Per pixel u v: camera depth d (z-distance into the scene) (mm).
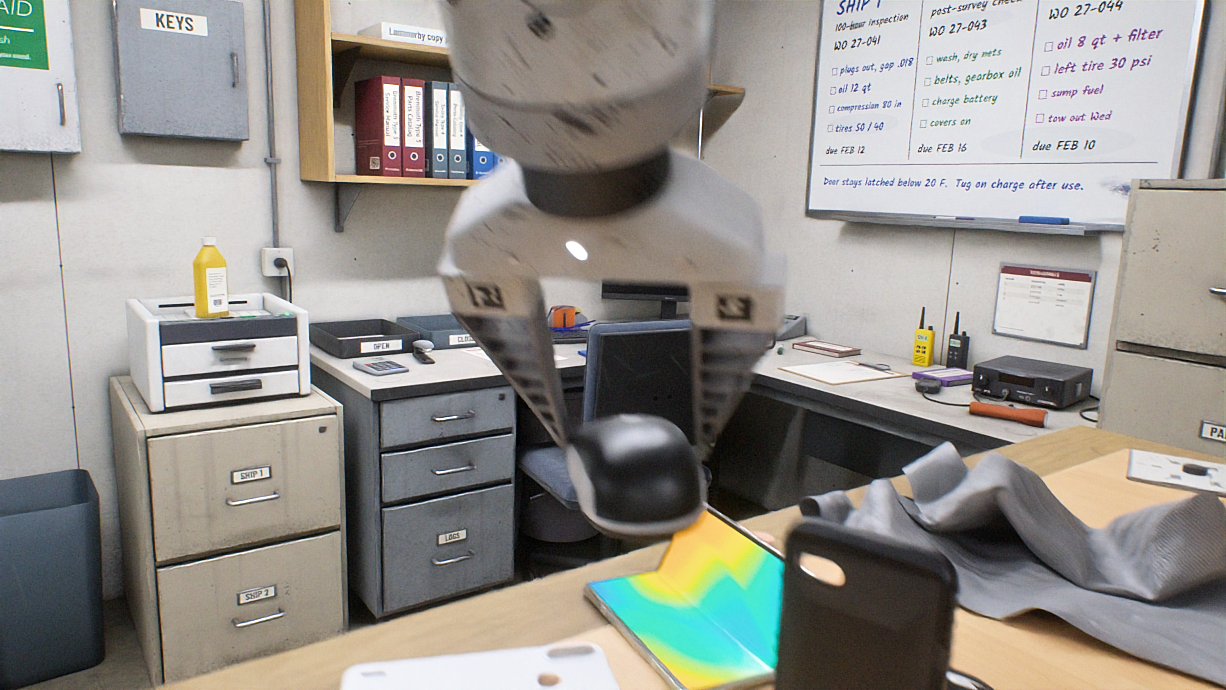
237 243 2521
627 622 568
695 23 226
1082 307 2308
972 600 623
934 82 2603
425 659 508
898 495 759
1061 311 2355
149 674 2097
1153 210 1581
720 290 304
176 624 1988
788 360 2632
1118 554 692
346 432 2315
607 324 2108
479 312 334
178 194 2406
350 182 2561
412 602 2263
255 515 2055
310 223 2637
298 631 2170
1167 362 1582
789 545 389
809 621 388
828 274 3024
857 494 854
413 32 2469
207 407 2095
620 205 265
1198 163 2063
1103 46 2200
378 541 2196
